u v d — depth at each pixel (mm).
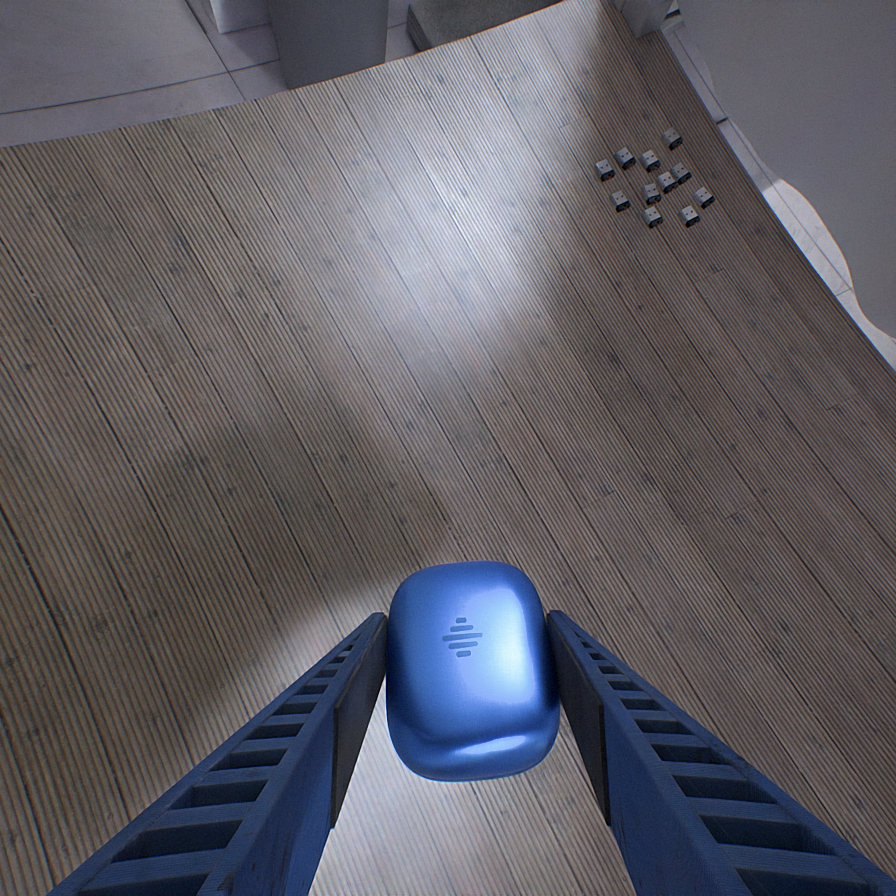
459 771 150
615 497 453
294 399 429
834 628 455
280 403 426
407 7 1631
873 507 488
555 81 547
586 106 547
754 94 544
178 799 87
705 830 77
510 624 166
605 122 546
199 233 450
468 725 151
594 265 507
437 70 527
